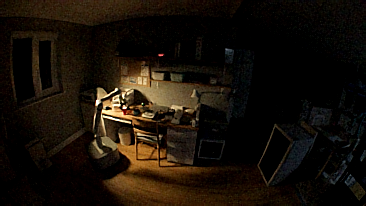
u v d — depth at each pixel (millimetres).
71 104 1847
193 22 1838
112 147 1609
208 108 2174
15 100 700
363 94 1112
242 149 2235
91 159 1369
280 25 1578
